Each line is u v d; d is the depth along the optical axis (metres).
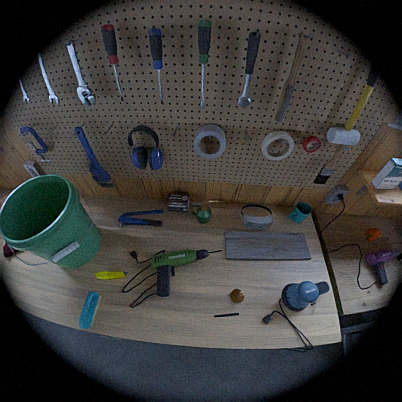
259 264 0.877
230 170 0.851
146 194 1.080
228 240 0.930
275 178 0.874
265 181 0.895
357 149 0.703
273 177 0.870
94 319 0.708
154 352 1.311
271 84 0.547
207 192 1.031
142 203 1.080
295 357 1.284
